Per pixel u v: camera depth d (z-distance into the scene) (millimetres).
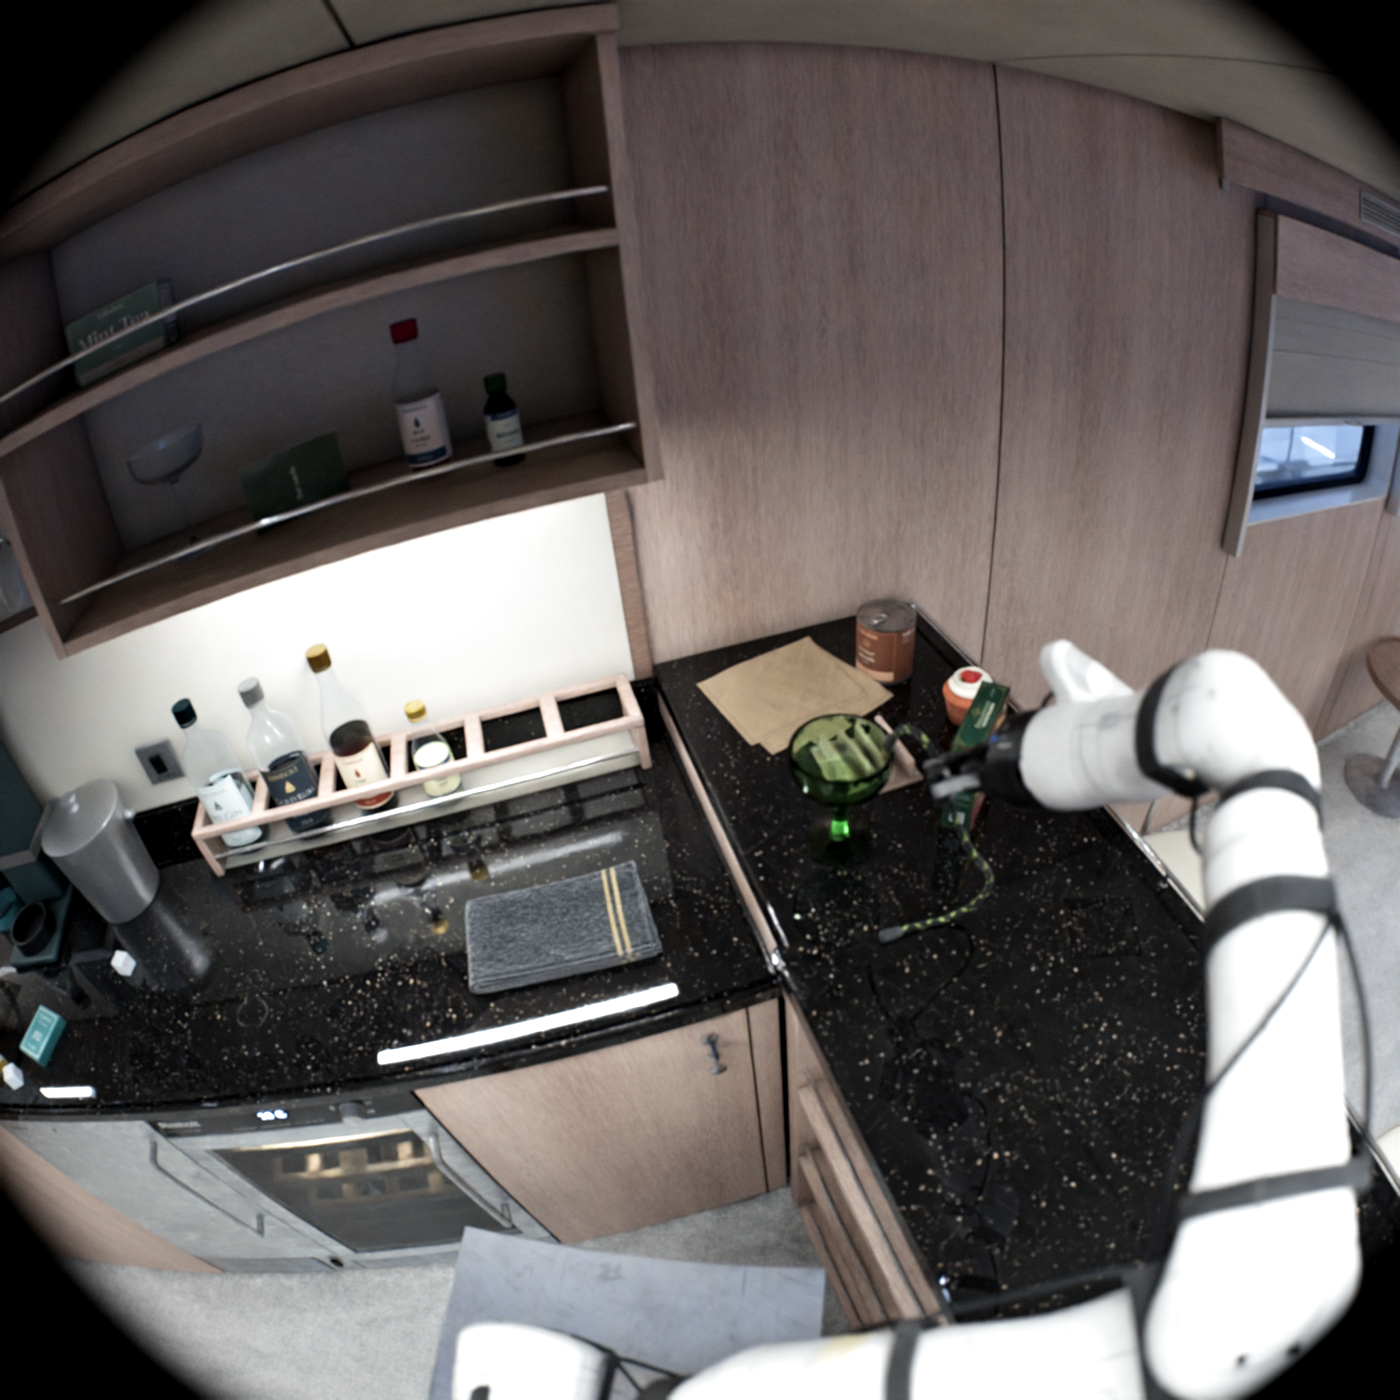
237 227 701
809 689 1179
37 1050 727
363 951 943
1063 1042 693
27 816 923
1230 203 1070
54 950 889
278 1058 802
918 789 1003
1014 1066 682
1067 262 1079
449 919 986
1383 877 1818
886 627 1136
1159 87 758
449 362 907
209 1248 1035
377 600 1055
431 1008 874
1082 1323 242
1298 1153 193
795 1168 1220
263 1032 832
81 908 985
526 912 970
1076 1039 693
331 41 415
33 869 924
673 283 952
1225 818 334
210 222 681
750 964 909
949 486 1260
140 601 717
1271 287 1148
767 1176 1335
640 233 899
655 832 1092
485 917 962
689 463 1107
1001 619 1460
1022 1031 712
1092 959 766
